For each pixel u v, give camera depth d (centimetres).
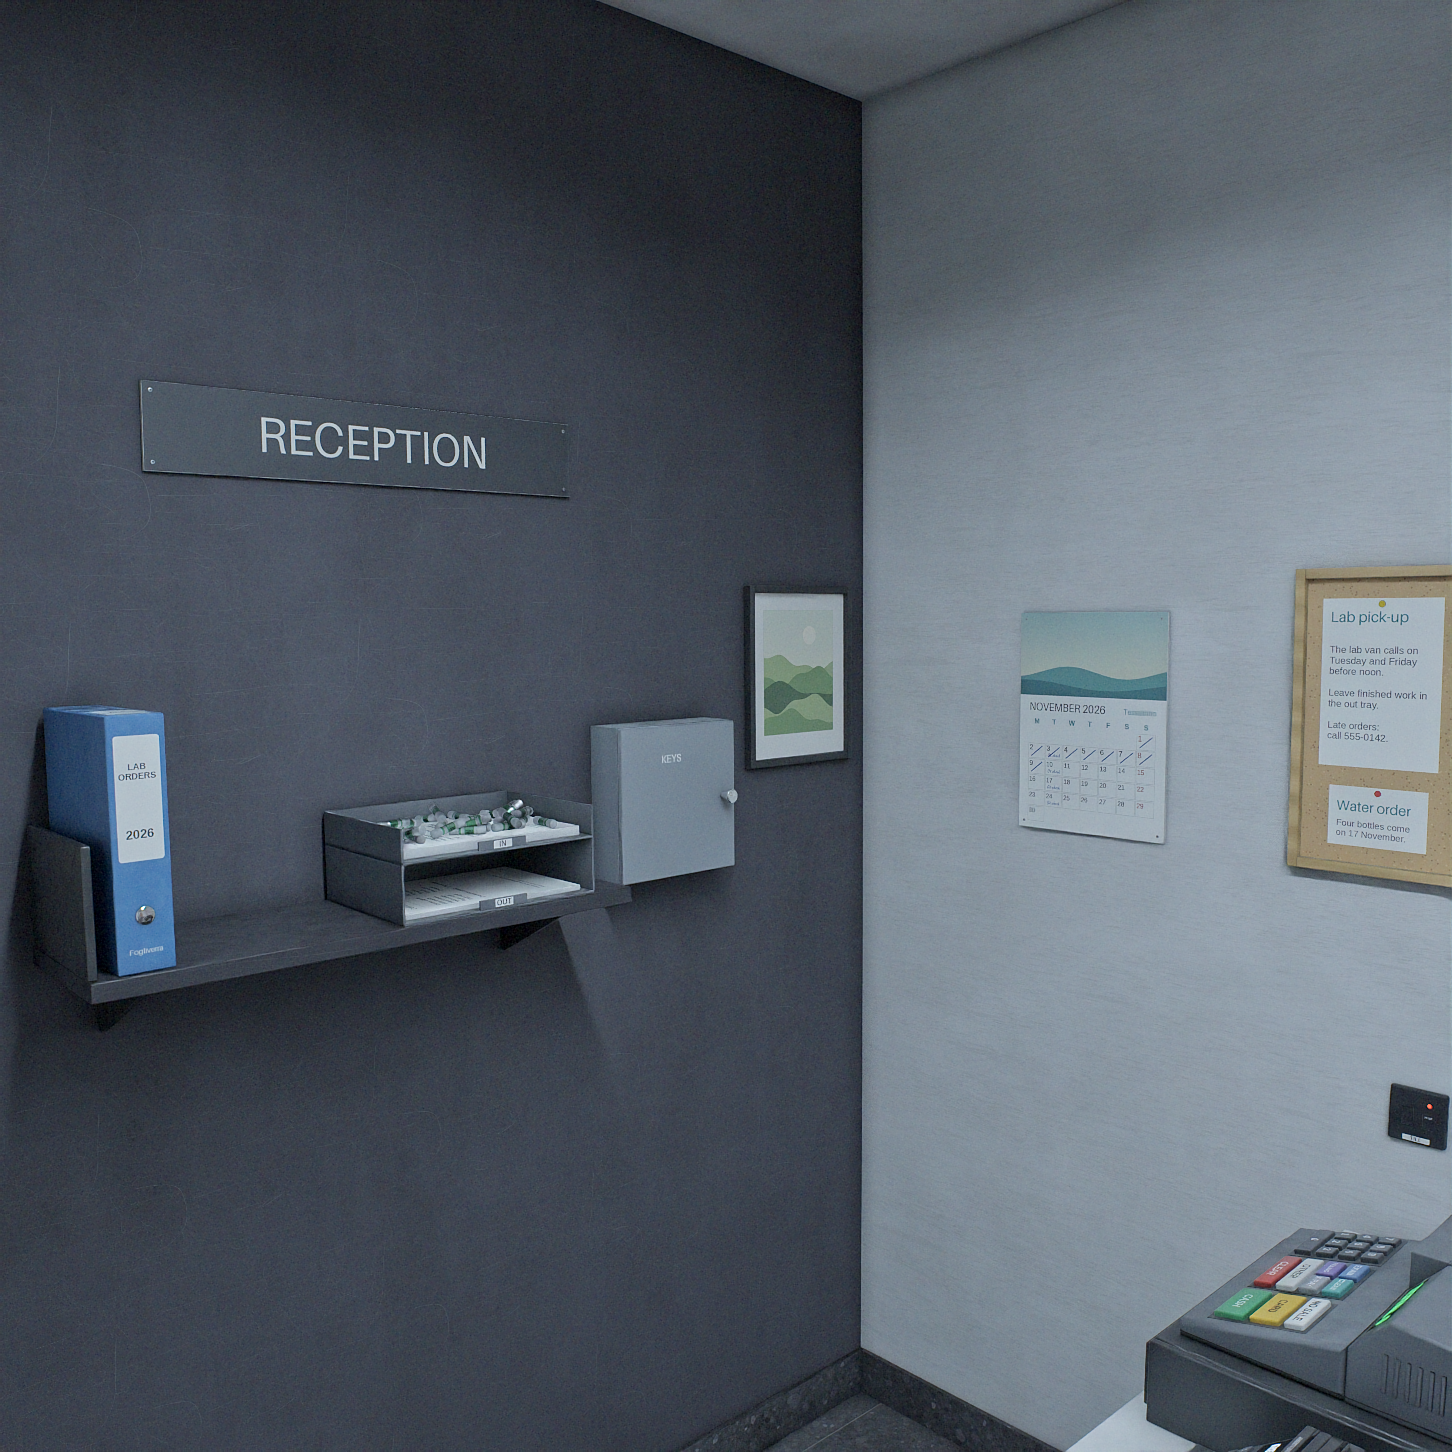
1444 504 188.0
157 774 153.9
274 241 183.5
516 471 212.5
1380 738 196.4
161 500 175.3
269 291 183.5
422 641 203.7
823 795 267.9
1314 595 202.4
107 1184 175.6
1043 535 239.1
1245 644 212.1
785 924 262.7
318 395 189.5
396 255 196.4
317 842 193.8
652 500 233.0
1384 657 195.2
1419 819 192.9
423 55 197.1
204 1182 184.9
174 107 172.7
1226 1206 220.8
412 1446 210.7
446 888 196.6
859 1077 281.2
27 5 159.5
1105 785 232.3
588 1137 231.9
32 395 163.4
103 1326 176.1
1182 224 214.8
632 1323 241.5
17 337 161.8
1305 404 202.0
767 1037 261.2
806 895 266.3
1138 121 219.1
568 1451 233.0
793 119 250.7
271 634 187.0
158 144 171.7
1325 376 199.4
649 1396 245.5
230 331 180.1
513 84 208.1
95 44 165.3
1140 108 218.6
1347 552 198.9
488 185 206.3
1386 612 194.5
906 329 259.1
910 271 257.4
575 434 220.8
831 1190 277.3
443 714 207.0
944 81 248.0
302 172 185.5
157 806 154.2
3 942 165.1
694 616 241.3
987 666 250.4
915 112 253.6
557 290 216.5
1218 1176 221.5
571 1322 231.7
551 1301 228.4
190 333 176.4
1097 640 231.5
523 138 210.1
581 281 219.6
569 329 218.6
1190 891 222.2
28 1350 169.5
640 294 228.3
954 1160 264.3
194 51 173.9
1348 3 192.1
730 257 241.9
